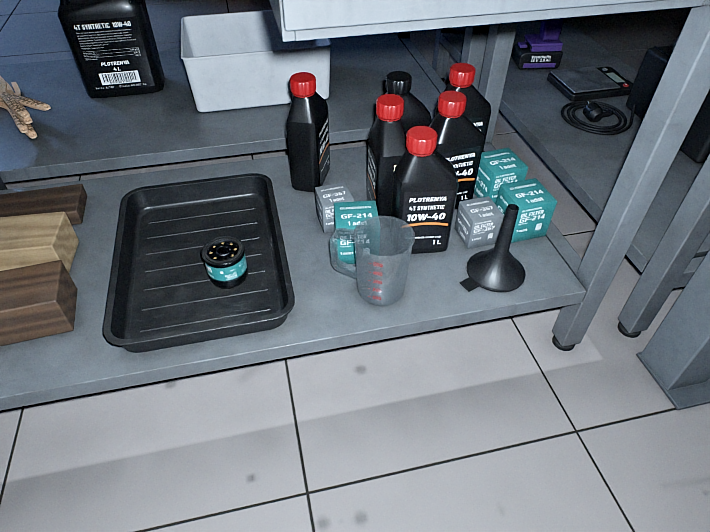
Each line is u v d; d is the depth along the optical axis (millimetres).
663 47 1190
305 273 880
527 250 923
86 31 1204
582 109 1289
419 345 984
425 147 769
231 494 786
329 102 1310
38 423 867
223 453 831
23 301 741
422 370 944
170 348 769
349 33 490
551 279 873
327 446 840
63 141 1174
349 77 1410
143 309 815
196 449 836
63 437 850
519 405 894
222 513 768
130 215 947
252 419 874
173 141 1176
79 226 965
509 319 1029
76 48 1227
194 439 848
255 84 1245
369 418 875
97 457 826
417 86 1374
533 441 850
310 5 452
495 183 969
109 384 742
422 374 938
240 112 1272
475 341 991
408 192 815
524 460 825
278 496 784
